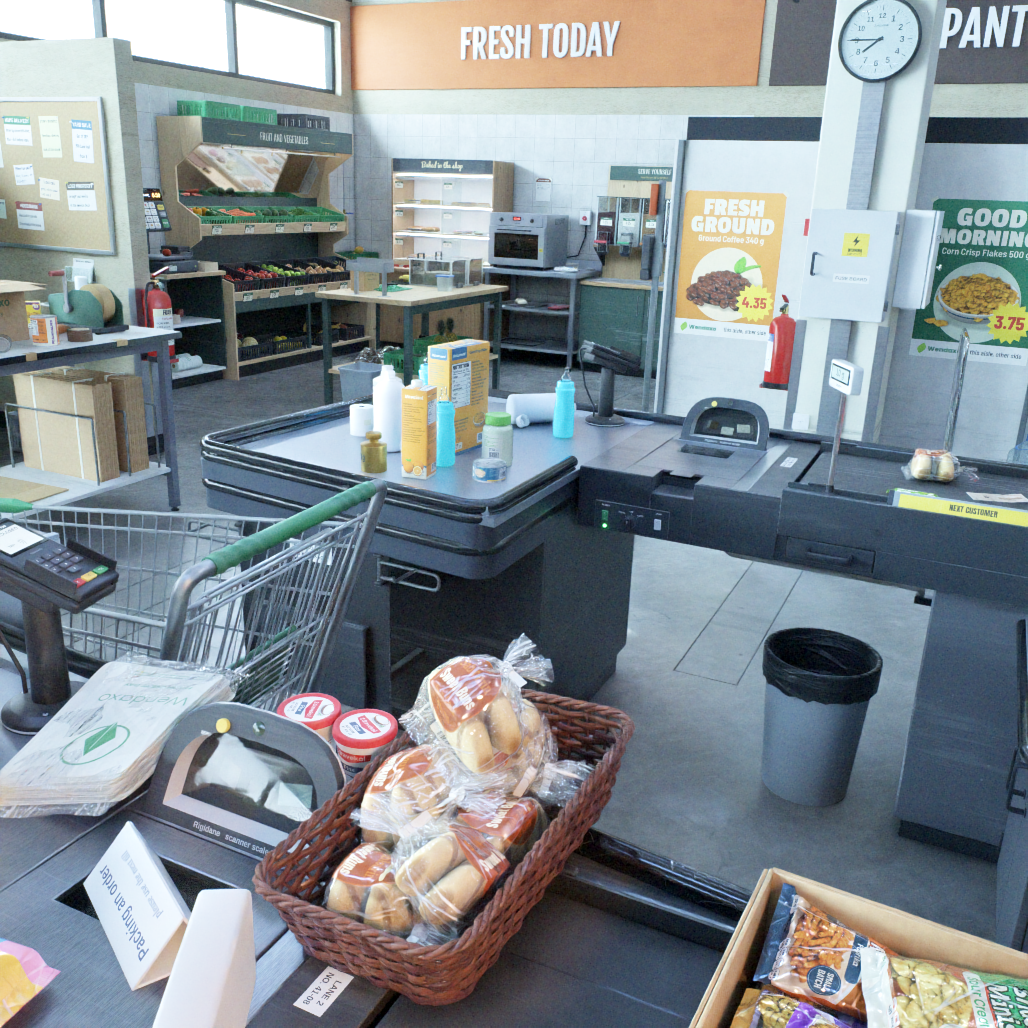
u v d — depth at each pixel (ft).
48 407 14.495
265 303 26.416
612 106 28.230
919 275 15.631
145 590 12.507
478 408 8.732
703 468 8.361
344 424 9.750
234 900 1.606
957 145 16.431
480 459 8.011
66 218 17.786
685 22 26.671
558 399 9.247
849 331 16.148
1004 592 7.082
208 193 26.575
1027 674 6.202
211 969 1.464
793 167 17.636
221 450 8.207
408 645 9.049
